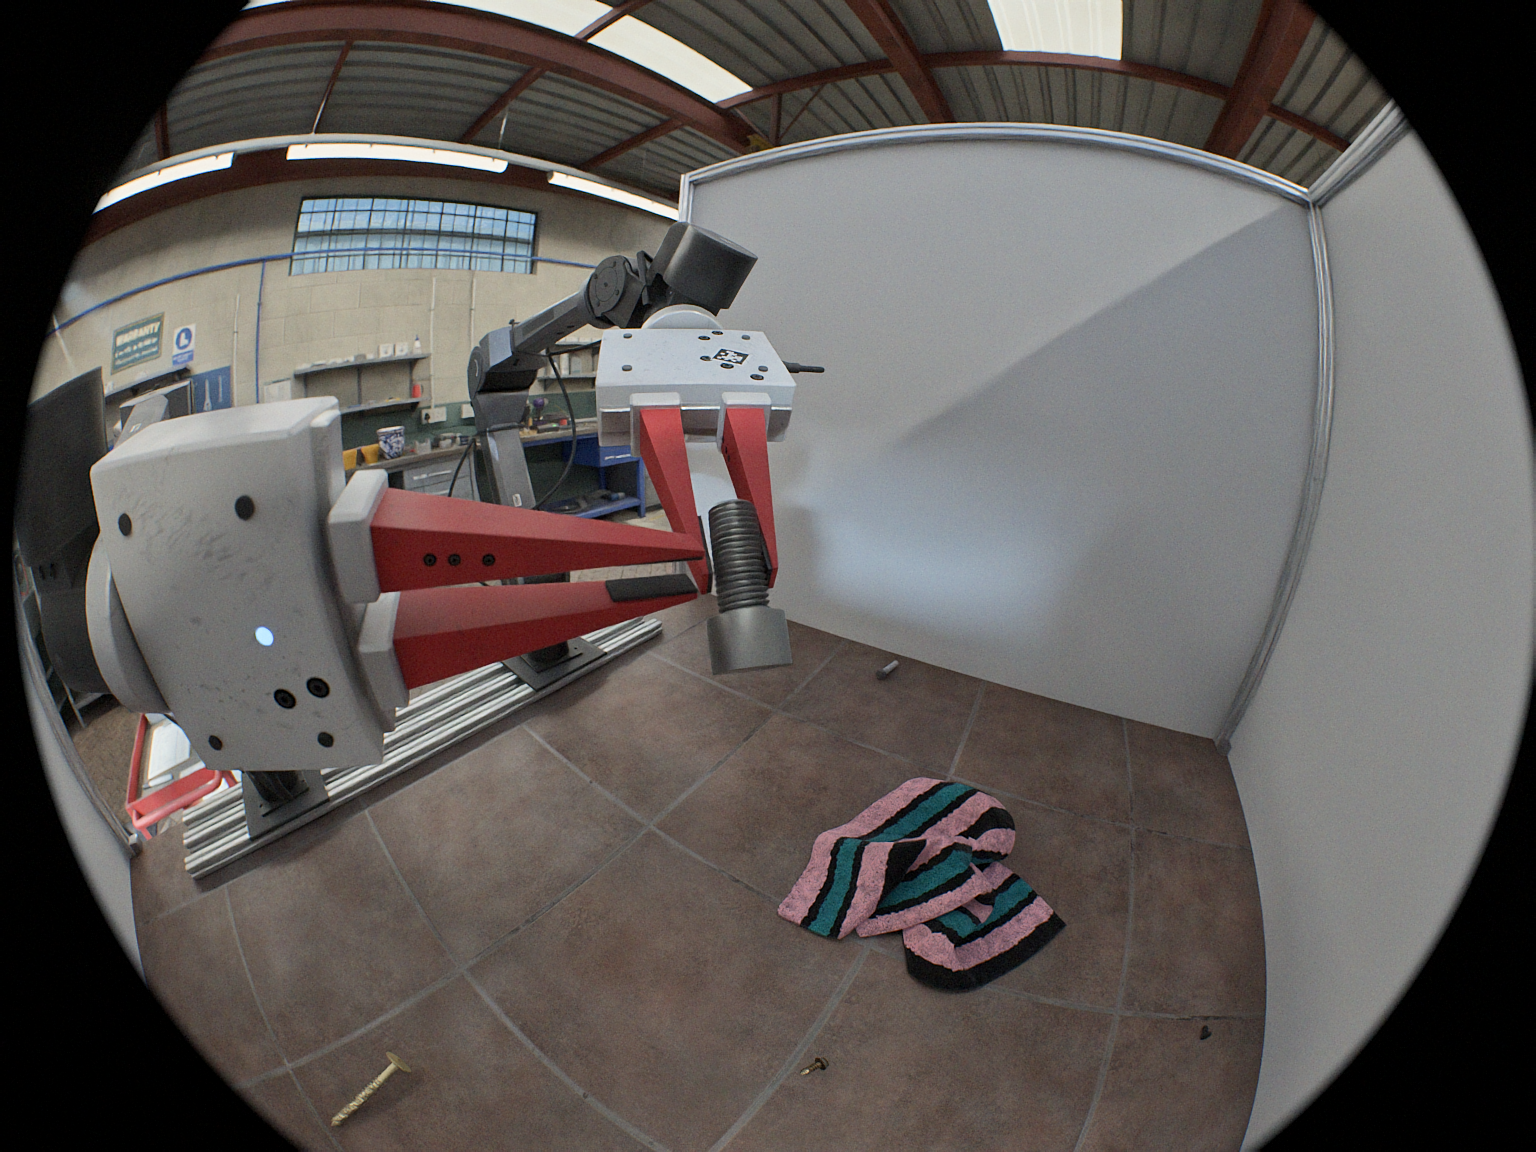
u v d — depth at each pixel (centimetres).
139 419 7.8
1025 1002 21.2
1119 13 62.9
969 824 38.0
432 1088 9.6
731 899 32.9
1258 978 12.4
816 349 65.9
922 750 51.8
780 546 79.3
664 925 29.7
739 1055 19.3
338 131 116.9
